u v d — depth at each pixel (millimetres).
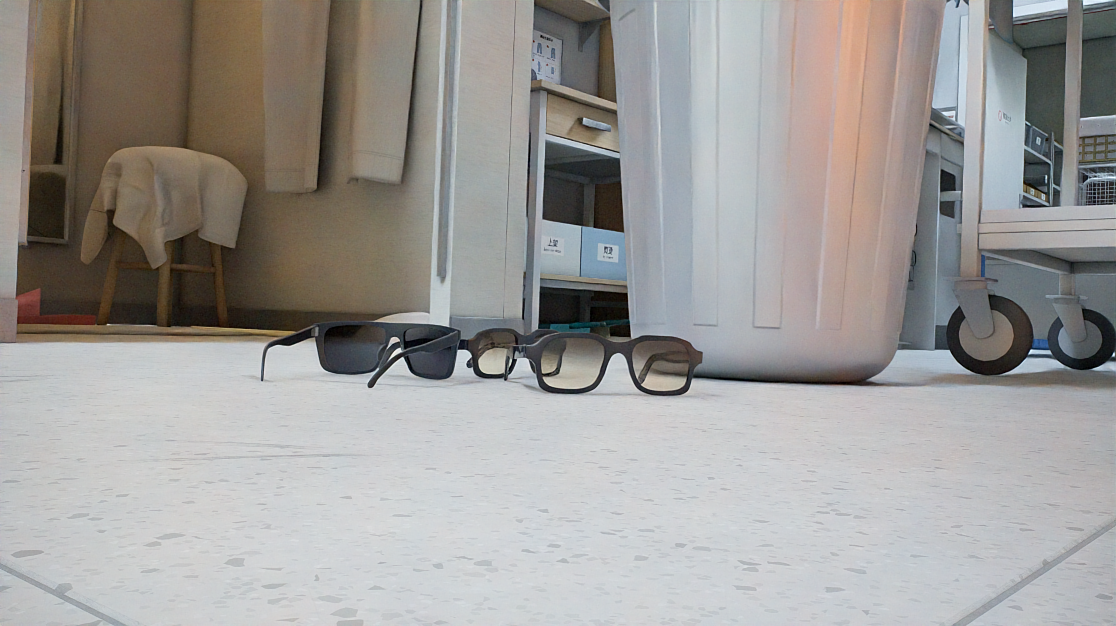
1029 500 351
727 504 320
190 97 2963
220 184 2537
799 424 602
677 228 1079
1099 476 420
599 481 357
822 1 1008
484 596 203
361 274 2396
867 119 1030
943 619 199
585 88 4451
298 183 2558
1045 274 3187
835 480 380
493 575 220
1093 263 1946
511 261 2094
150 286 2891
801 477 385
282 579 210
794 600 209
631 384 937
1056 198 9575
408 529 264
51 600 189
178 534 248
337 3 2499
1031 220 1450
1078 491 376
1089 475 422
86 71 2737
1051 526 303
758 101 1023
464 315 1989
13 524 253
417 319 2146
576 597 205
